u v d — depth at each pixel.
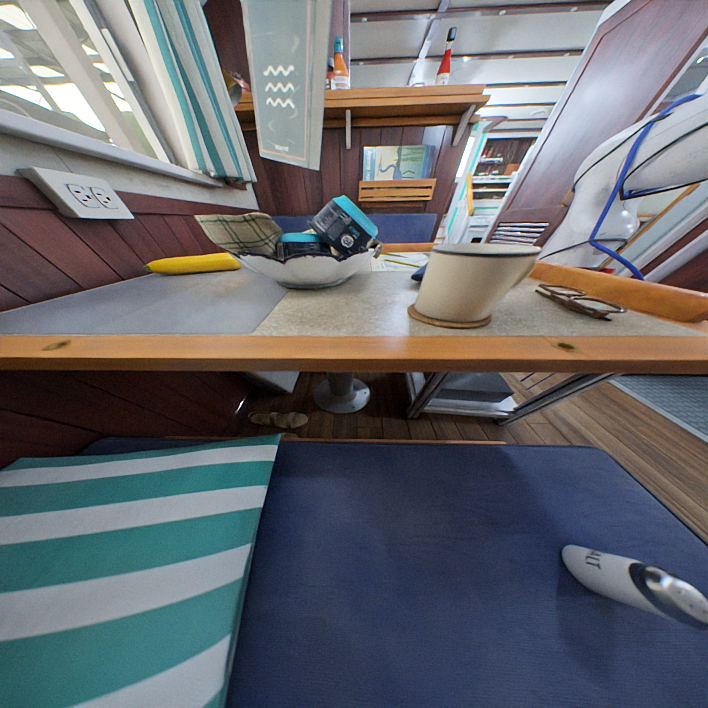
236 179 0.661
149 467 0.214
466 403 0.746
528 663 0.161
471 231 2.967
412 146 0.805
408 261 0.529
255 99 0.222
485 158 2.765
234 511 0.191
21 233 0.282
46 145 0.304
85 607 0.125
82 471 0.214
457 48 1.292
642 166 0.275
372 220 0.969
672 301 0.207
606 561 0.177
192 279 0.389
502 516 0.241
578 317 0.214
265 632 0.180
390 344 0.173
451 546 0.219
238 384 0.832
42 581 0.134
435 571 0.204
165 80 0.425
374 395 0.956
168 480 0.197
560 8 1.046
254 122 0.762
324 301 0.270
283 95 0.201
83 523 0.163
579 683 0.153
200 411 0.622
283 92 0.200
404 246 0.684
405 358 0.155
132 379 0.427
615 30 0.996
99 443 0.340
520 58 1.381
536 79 1.591
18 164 0.279
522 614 0.181
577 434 0.767
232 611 0.155
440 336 0.183
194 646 0.131
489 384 0.710
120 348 0.174
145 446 0.334
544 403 0.607
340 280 0.341
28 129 0.264
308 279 0.280
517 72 1.511
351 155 0.839
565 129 1.226
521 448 0.321
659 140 0.255
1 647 0.113
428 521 0.237
